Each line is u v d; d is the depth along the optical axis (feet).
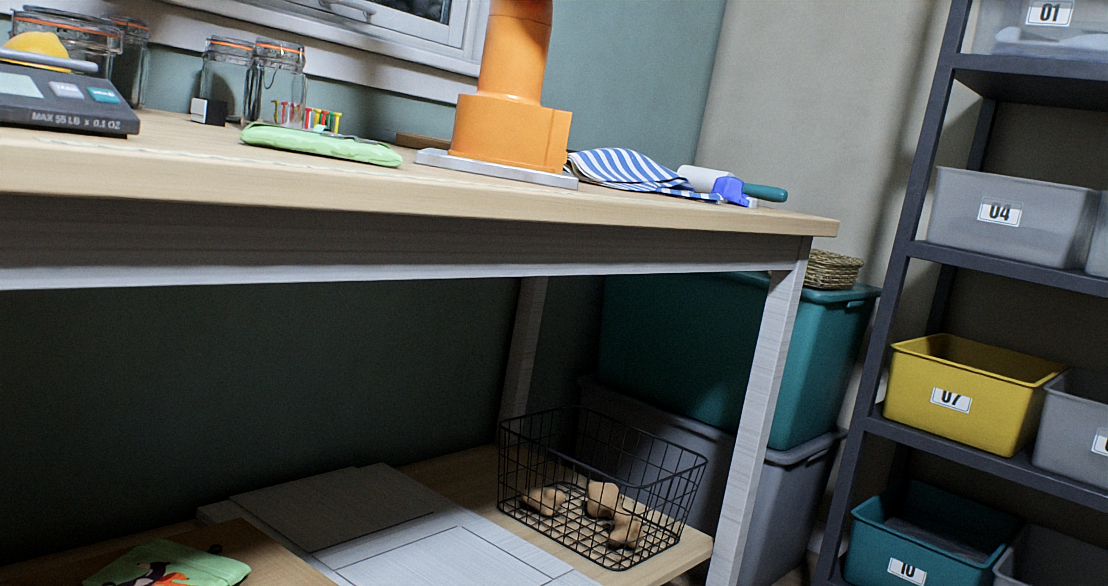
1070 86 5.057
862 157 6.959
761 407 5.114
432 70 5.166
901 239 5.389
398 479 5.332
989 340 6.408
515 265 3.006
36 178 1.640
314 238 2.324
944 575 5.357
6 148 1.588
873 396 5.549
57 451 4.016
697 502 6.356
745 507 5.212
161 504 4.505
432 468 5.805
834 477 7.170
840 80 7.056
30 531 4.005
